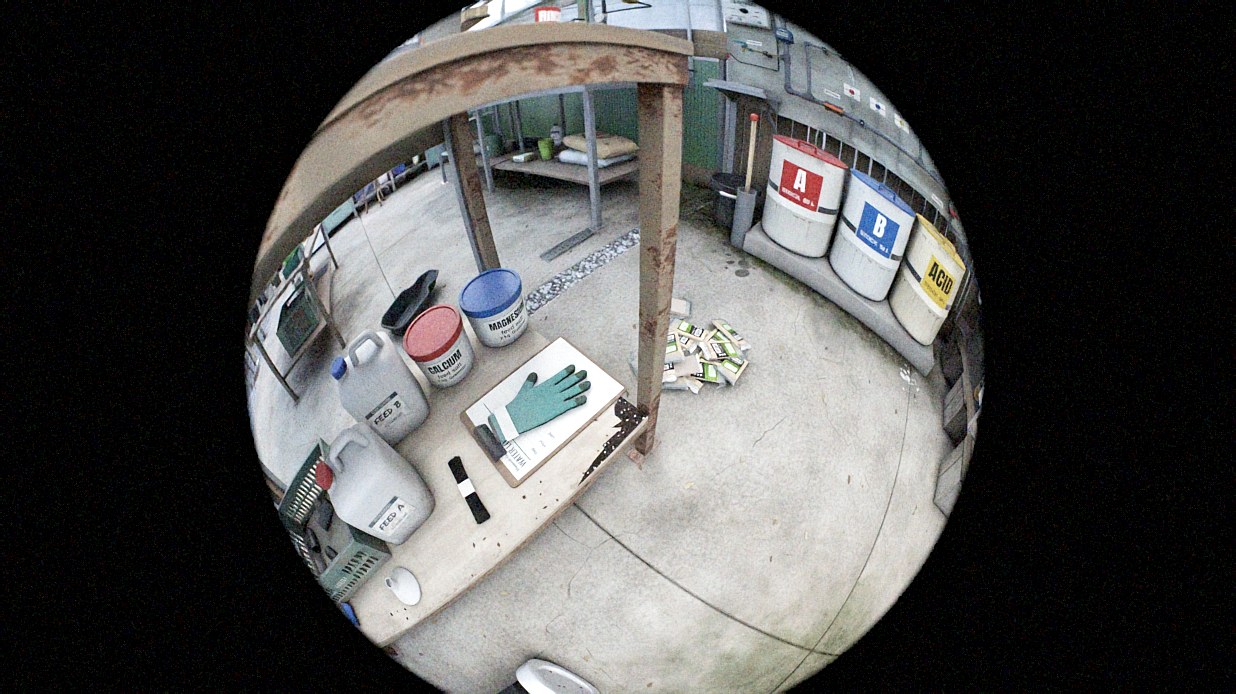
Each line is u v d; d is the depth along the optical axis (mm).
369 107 68
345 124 62
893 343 994
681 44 176
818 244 1160
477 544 479
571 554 659
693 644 474
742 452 809
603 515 726
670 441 848
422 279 1314
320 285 1313
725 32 861
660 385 613
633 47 157
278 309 1670
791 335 1070
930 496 529
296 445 761
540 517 524
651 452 828
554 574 623
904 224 706
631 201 1780
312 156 55
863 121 678
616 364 1020
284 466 665
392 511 403
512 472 576
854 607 402
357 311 1320
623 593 590
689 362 947
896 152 670
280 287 665
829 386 917
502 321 728
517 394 676
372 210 2672
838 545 572
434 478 562
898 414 798
